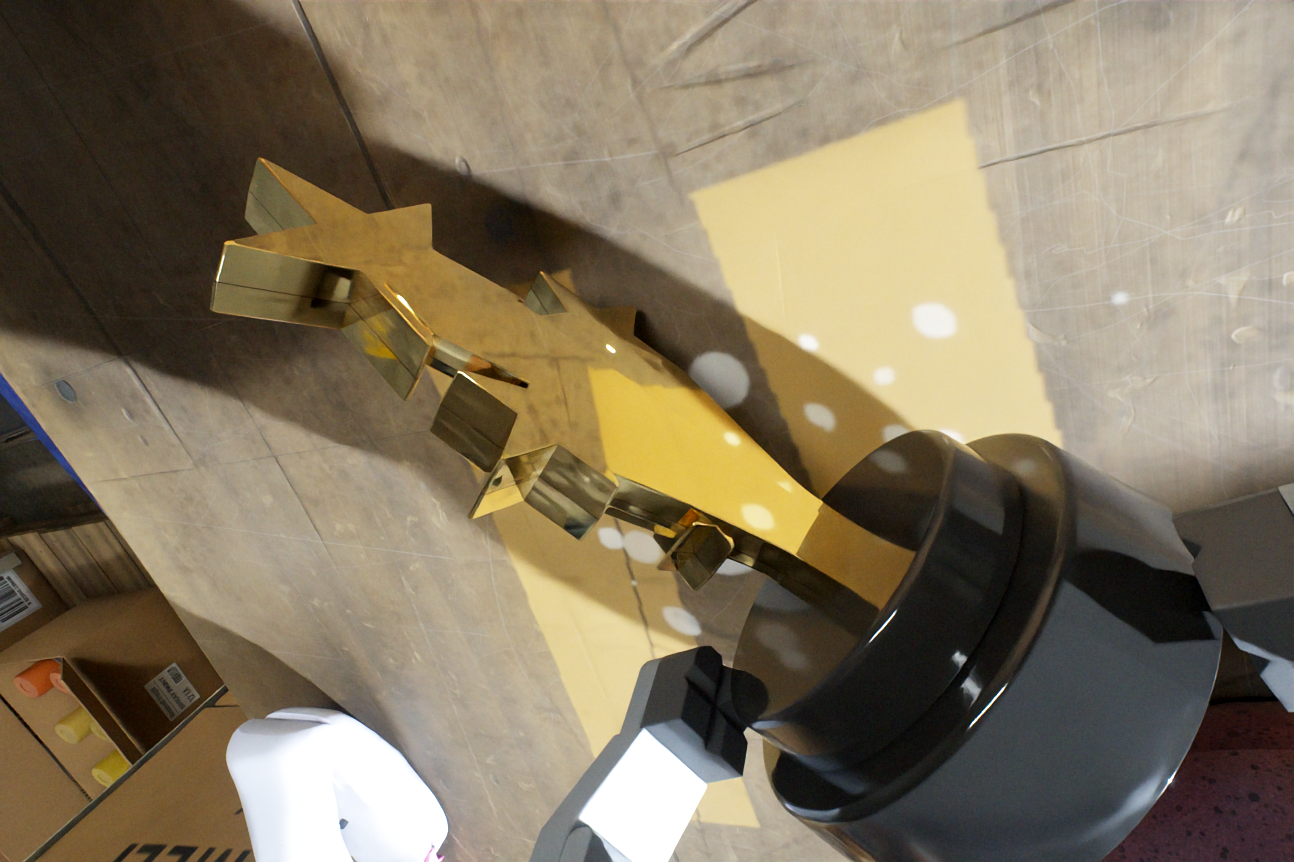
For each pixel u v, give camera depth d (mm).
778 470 135
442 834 281
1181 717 90
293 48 161
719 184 143
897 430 152
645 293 158
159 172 188
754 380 159
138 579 1670
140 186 192
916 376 147
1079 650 90
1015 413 144
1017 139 124
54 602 1792
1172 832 129
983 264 134
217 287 104
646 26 135
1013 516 104
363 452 210
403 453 205
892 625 97
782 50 130
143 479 250
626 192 150
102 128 188
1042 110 122
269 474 228
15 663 1645
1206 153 118
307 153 171
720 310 155
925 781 93
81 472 259
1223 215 121
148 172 189
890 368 148
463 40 148
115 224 201
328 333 194
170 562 267
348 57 157
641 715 132
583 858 114
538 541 203
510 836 275
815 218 140
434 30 149
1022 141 124
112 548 1645
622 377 127
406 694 257
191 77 173
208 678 1692
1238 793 126
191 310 207
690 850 242
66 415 247
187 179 186
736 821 228
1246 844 122
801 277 146
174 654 1639
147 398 230
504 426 105
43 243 213
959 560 98
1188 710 90
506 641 227
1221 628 94
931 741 94
